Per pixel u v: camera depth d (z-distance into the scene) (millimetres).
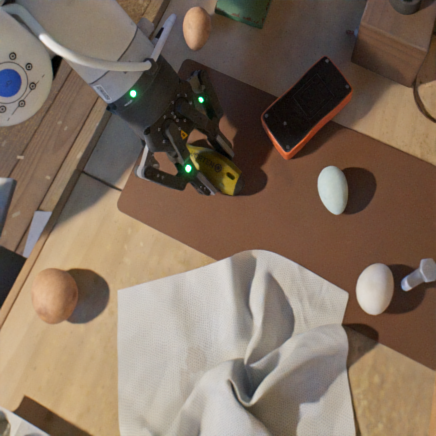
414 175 628
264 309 522
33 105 398
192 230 583
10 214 1422
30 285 550
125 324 533
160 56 522
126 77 482
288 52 712
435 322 548
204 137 640
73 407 498
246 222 590
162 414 496
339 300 553
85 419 493
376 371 525
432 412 125
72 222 584
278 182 616
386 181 623
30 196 1449
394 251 582
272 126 622
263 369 500
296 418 500
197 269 558
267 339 516
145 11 1785
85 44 458
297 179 619
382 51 653
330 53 714
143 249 573
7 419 486
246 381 509
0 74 375
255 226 589
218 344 528
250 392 499
